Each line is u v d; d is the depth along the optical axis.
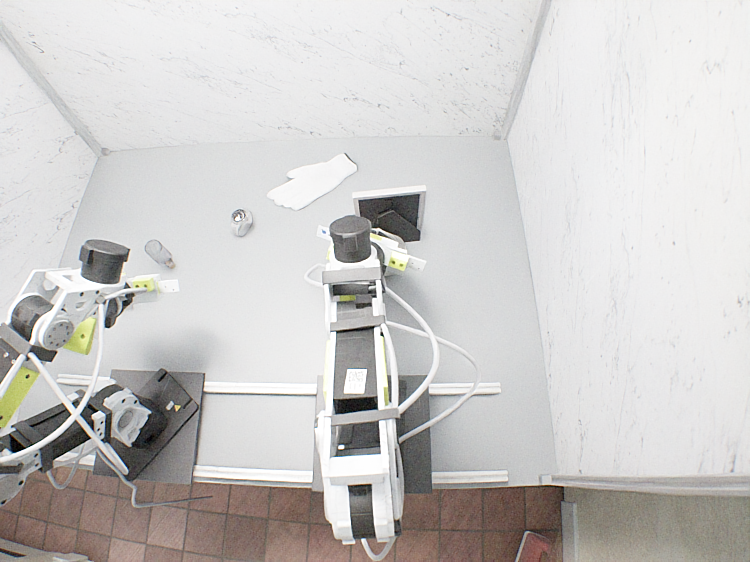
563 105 0.743
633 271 0.532
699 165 0.394
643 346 0.507
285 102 1.037
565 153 0.747
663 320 0.465
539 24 0.810
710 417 0.375
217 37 0.859
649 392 0.489
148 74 0.938
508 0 0.780
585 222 0.676
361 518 0.408
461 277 0.963
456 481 0.764
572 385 0.727
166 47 0.873
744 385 0.332
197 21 0.820
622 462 0.543
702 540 0.708
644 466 0.488
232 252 1.014
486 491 1.469
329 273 0.568
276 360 0.898
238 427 0.840
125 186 1.119
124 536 1.426
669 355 0.451
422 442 0.792
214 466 0.808
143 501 1.485
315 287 0.966
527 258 0.976
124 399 0.679
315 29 0.850
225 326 0.934
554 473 0.778
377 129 1.127
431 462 0.799
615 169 0.571
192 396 0.843
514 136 1.064
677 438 0.427
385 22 0.836
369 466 0.388
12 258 0.864
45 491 1.494
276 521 1.451
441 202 1.051
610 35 0.552
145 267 1.007
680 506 0.798
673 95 0.427
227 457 0.815
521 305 0.928
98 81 0.944
